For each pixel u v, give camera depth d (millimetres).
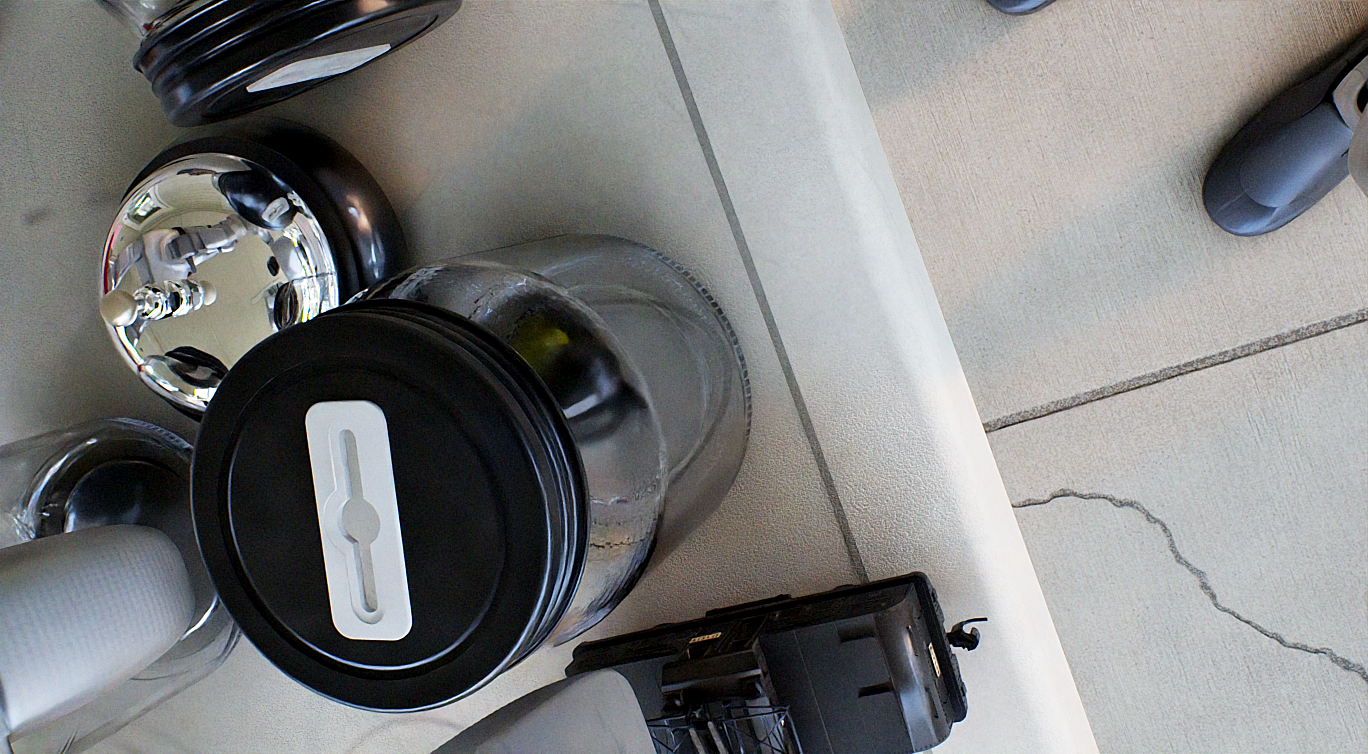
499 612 227
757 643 302
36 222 388
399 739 379
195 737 403
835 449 324
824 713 302
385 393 227
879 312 315
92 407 393
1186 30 959
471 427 223
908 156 1037
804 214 316
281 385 233
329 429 231
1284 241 963
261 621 243
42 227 388
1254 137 936
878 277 314
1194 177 974
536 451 222
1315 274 960
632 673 315
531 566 223
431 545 229
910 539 322
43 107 380
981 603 319
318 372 230
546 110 332
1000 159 1015
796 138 314
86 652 167
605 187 331
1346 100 671
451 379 222
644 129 325
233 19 271
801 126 313
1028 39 994
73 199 383
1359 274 951
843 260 315
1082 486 1038
